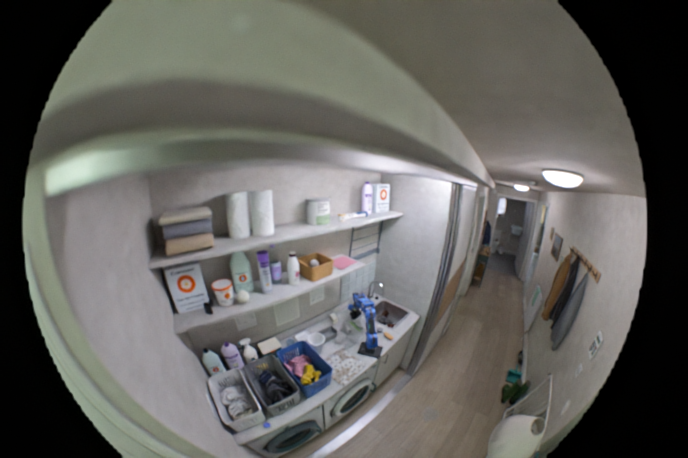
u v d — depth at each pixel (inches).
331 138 12.74
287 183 45.48
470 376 56.56
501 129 14.53
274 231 39.76
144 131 5.19
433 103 12.48
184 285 27.80
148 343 11.55
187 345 27.60
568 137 7.91
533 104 7.10
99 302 5.59
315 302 59.09
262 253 37.10
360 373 40.65
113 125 3.31
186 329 24.20
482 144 22.88
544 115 7.50
